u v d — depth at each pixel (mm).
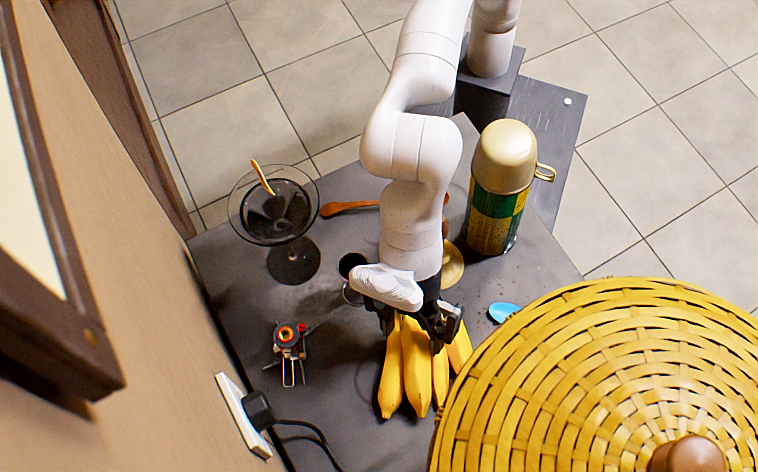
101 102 790
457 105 1565
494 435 479
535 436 471
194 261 956
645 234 1688
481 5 1297
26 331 176
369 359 924
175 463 340
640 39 2036
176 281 734
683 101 1933
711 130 1893
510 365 512
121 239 516
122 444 271
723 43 2084
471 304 989
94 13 1376
